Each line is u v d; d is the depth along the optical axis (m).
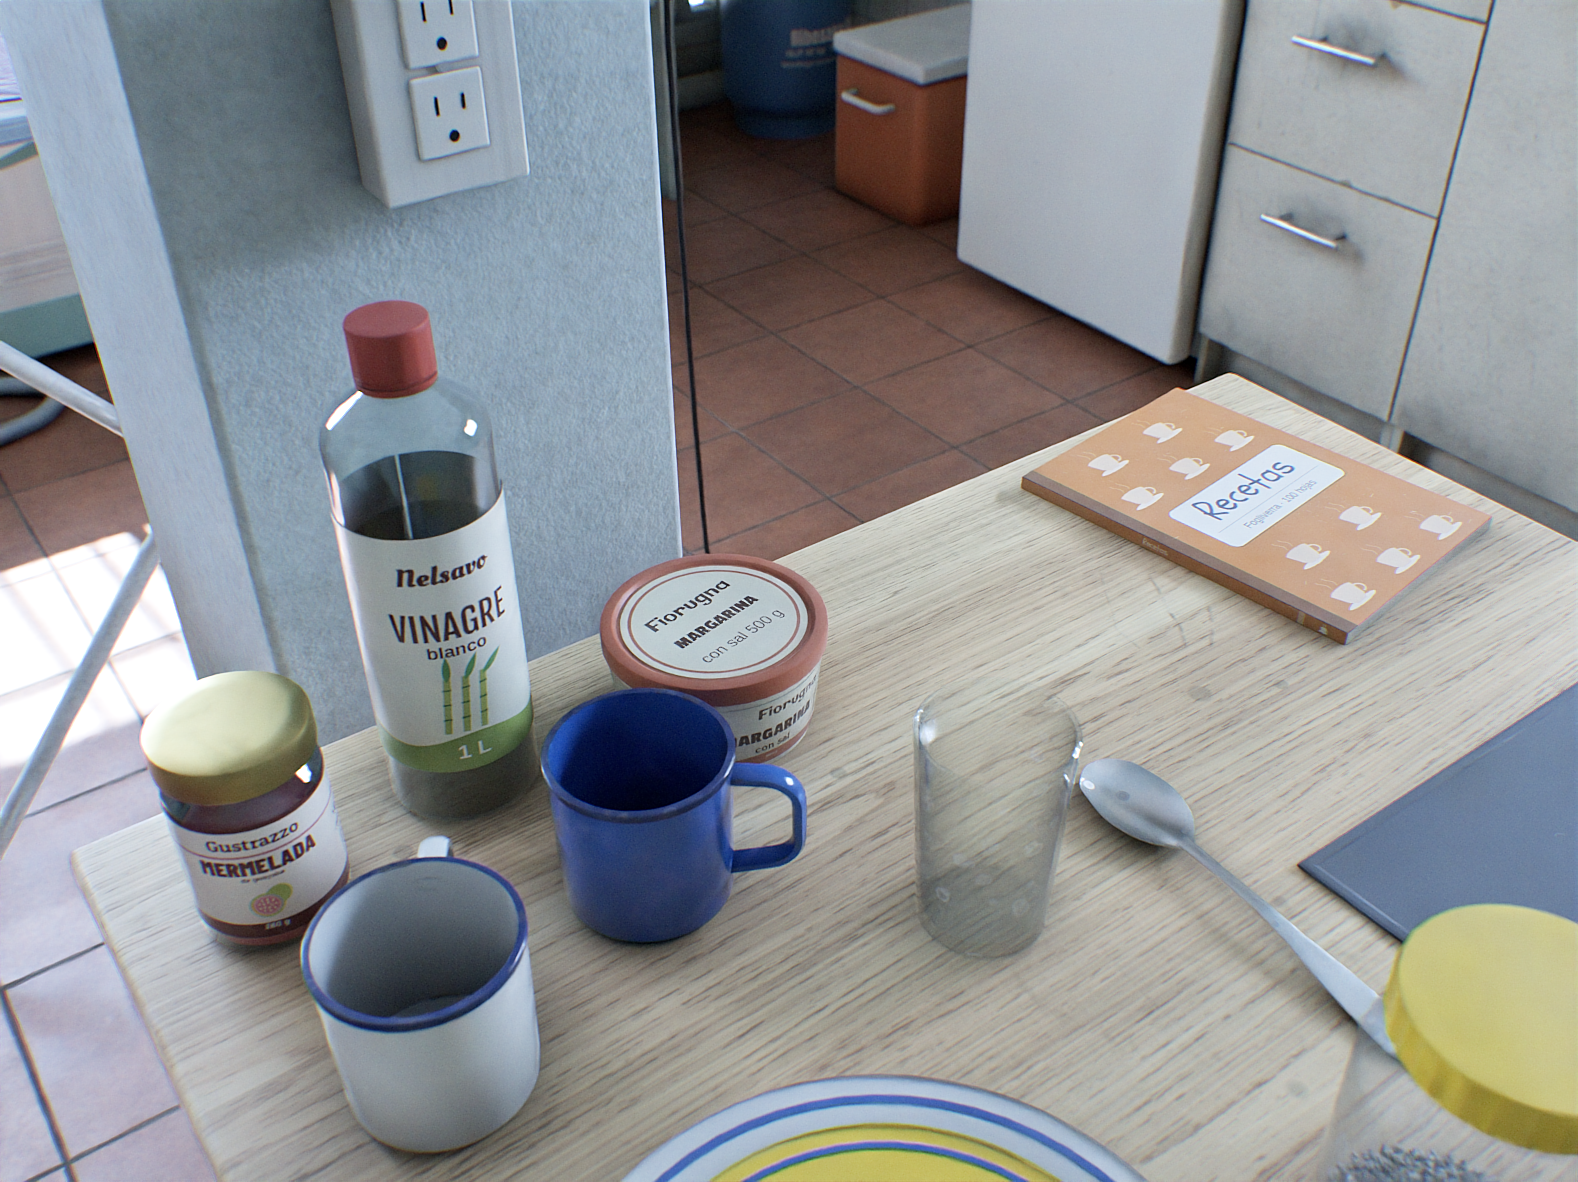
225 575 0.829
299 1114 0.603
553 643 0.909
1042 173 2.669
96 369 2.701
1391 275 2.209
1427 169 2.104
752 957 0.665
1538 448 2.114
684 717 0.686
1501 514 0.939
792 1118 0.579
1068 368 2.670
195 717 0.634
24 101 0.824
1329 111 2.198
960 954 0.665
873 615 0.862
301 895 0.657
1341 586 0.865
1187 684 0.811
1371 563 0.883
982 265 2.886
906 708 0.797
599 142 0.767
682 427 2.518
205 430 0.737
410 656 0.671
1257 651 0.833
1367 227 2.213
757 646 0.741
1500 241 2.053
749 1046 0.627
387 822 0.733
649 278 0.824
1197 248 2.473
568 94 0.744
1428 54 2.044
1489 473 2.258
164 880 0.704
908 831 0.725
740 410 2.562
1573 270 1.984
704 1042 0.629
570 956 0.666
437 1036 0.546
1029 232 2.749
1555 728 0.777
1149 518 0.923
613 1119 0.600
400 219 0.724
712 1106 0.604
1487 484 2.268
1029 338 2.764
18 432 2.496
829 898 0.692
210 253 0.679
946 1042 0.628
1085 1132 0.593
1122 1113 0.600
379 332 0.604
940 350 2.730
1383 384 2.285
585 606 0.910
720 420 2.535
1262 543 0.900
